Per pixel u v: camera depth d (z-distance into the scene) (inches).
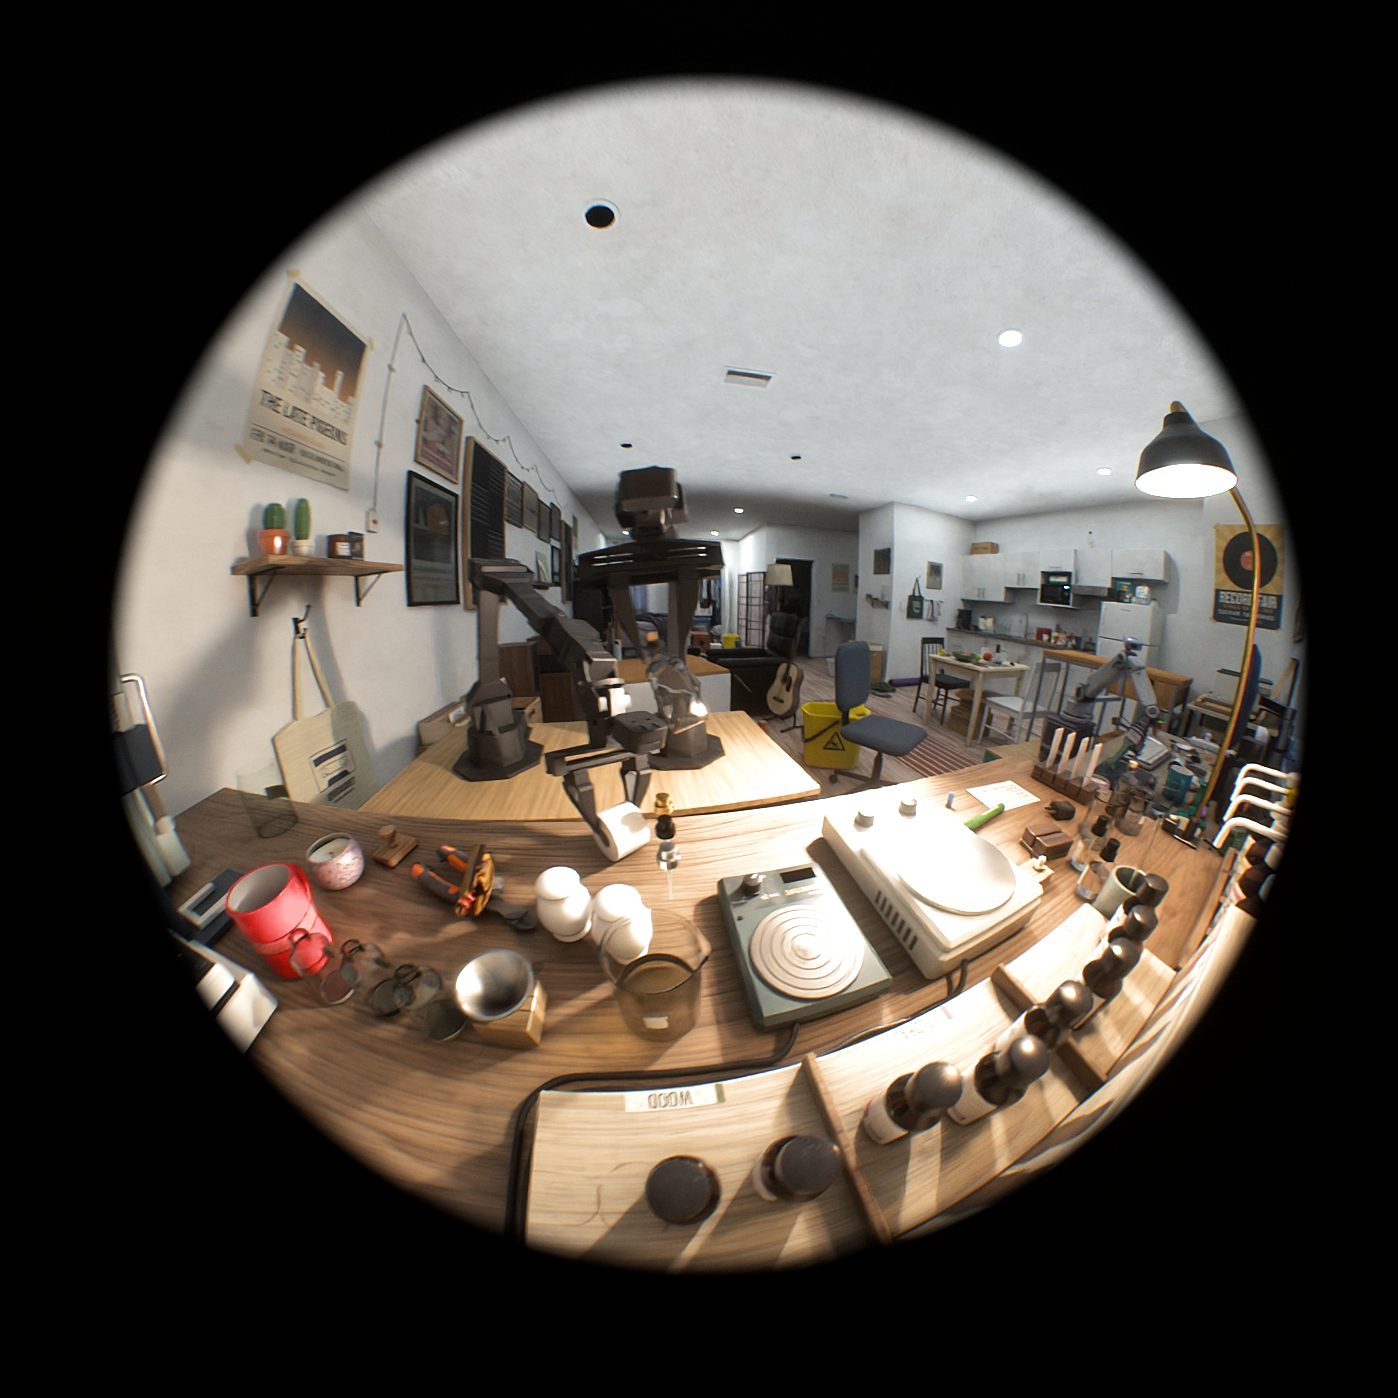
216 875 6.44
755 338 54.59
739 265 34.78
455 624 60.82
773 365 64.17
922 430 84.72
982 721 102.20
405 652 44.54
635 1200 2.25
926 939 8.79
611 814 15.69
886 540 176.98
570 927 10.28
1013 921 8.46
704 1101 4.58
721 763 28.31
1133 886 6.69
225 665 14.28
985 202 13.15
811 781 25.04
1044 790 18.54
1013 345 37.59
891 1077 4.59
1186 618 63.94
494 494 71.84
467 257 24.56
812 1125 3.82
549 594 130.62
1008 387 51.36
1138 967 4.21
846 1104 4.18
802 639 341.38
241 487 13.31
